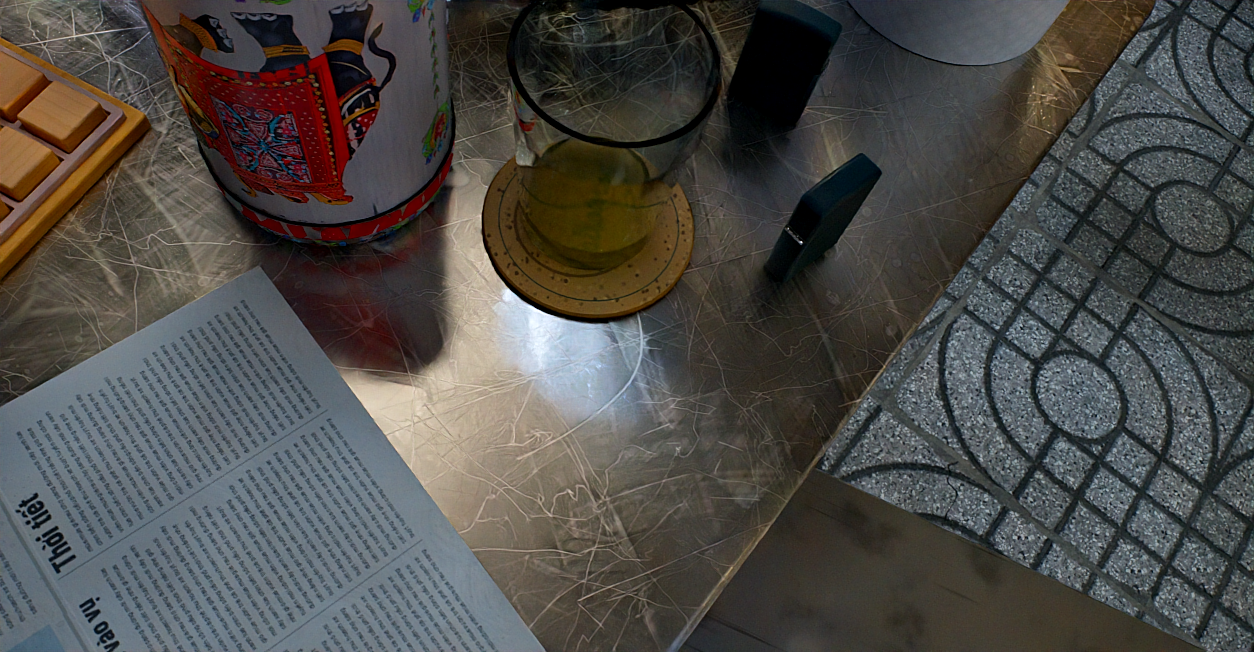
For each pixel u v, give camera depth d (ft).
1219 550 3.936
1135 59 5.103
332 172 1.087
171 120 1.295
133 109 1.265
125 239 1.211
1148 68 5.087
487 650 1.046
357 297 1.223
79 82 1.271
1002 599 1.617
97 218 1.218
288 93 0.954
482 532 1.118
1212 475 4.083
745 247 1.339
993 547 3.800
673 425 1.209
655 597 1.114
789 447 1.219
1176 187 4.755
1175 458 4.092
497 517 1.128
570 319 1.252
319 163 1.067
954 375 4.111
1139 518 3.946
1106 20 1.643
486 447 1.162
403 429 1.157
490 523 1.124
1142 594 3.805
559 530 1.132
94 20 1.346
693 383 1.238
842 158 1.432
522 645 1.053
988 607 1.607
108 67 1.316
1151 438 4.118
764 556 1.589
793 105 1.413
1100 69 1.590
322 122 1.005
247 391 1.131
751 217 1.363
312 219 1.172
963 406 4.053
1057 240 4.505
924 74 1.529
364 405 1.163
